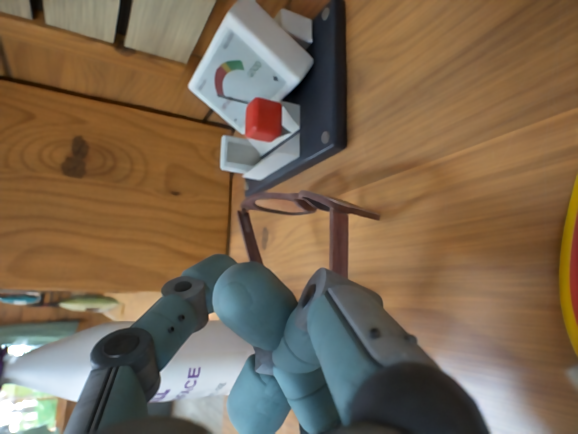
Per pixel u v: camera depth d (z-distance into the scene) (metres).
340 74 0.290
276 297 0.139
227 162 0.376
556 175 0.155
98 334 0.302
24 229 0.535
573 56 0.155
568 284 0.136
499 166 0.177
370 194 0.254
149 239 0.604
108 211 0.585
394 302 0.225
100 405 0.123
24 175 0.545
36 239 0.539
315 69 0.313
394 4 0.254
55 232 0.550
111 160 0.599
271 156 0.323
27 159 0.550
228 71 0.338
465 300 0.185
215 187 0.665
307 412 0.146
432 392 0.066
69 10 0.398
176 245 0.620
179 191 0.637
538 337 0.155
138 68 0.485
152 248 0.603
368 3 0.280
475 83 0.193
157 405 3.803
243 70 0.327
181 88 0.580
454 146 0.200
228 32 0.301
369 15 0.277
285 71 0.304
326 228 0.296
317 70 0.310
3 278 0.516
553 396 0.148
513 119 0.174
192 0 0.380
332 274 0.129
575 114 0.152
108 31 0.428
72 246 0.556
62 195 0.562
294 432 0.305
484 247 0.179
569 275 0.137
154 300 1.222
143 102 0.626
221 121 0.686
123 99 0.618
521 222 0.166
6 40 0.482
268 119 0.298
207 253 0.640
